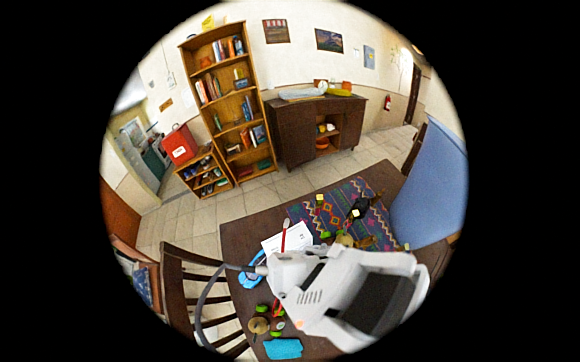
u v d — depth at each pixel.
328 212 0.371
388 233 0.270
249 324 0.122
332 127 1.351
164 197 1.640
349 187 0.417
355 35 0.611
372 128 1.958
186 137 0.913
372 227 0.302
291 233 0.200
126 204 0.942
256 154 1.598
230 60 0.601
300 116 1.031
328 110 1.059
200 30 0.310
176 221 1.255
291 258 0.091
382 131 2.047
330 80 1.145
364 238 0.272
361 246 0.275
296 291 0.061
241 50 0.618
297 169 1.587
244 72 0.856
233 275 0.269
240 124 1.058
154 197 1.357
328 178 1.415
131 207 1.085
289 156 1.328
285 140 1.165
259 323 0.125
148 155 1.626
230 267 0.091
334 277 0.050
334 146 1.584
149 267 0.414
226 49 0.602
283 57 0.844
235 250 0.325
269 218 0.390
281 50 0.777
